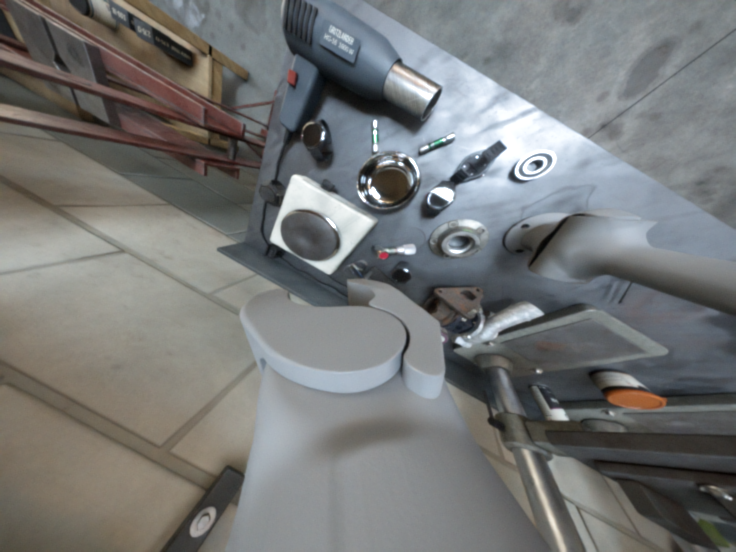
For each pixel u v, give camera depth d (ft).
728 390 1.197
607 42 2.043
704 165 2.314
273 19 2.787
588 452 0.759
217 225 1.976
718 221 0.789
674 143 2.290
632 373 1.348
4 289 0.876
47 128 0.846
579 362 1.330
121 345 0.912
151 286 1.191
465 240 1.174
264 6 2.737
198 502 0.664
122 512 0.604
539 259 0.821
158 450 0.732
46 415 0.675
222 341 1.133
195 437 0.796
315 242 1.301
